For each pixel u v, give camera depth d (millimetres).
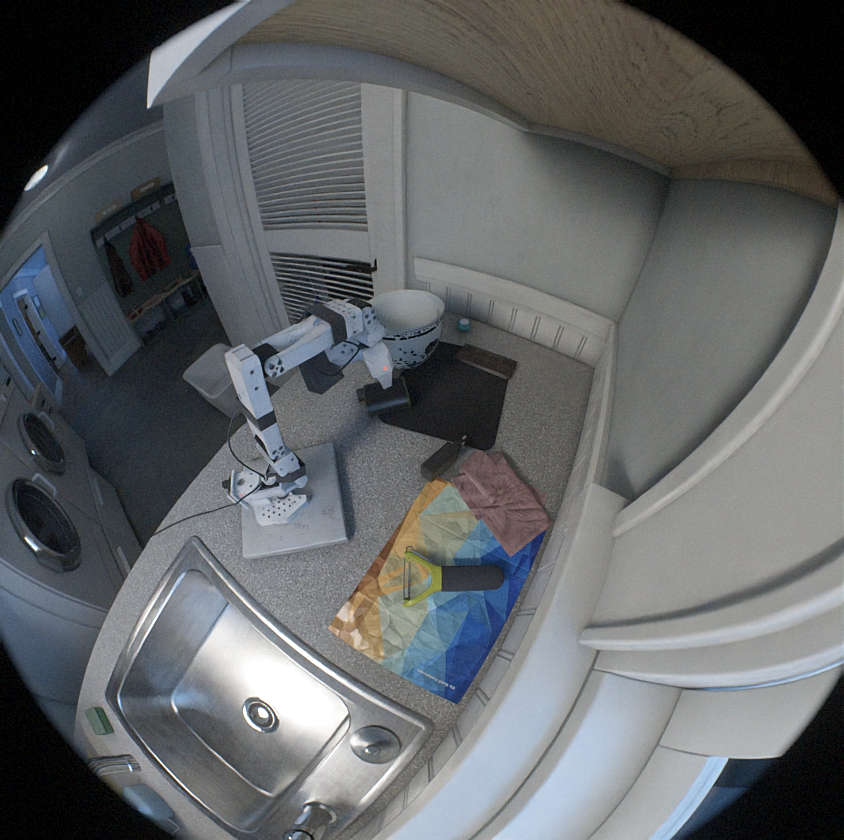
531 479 485
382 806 164
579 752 85
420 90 135
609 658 124
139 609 288
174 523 398
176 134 463
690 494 115
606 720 96
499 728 114
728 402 117
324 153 625
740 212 86
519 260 585
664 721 83
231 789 152
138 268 1748
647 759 65
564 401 595
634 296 455
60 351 2479
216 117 431
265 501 401
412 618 355
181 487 1376
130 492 1303
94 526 729
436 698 287
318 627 338
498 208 509
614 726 92
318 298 2063
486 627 347
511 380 624
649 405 255
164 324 2354
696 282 185
